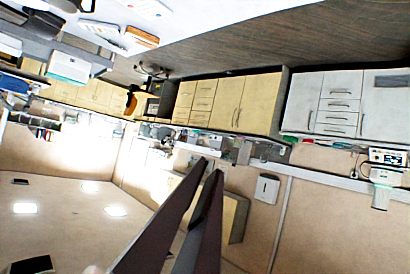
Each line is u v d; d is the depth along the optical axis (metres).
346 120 2.120
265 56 2.593
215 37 2.414
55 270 2.114
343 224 2.398
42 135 5.320
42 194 4.092
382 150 1.853
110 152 6.536
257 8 0.541
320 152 2.756
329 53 2.180
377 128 1.906
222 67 3.220
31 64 4.516
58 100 5.001
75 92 5.235
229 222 3.087
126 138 6.510
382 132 1.869
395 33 1.605
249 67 3.009
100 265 2.441
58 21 0.792
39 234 2.673
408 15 1.447
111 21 0.770
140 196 5.377
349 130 2.083
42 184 4.674
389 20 1.495
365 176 2.219
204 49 2.768
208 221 0.083
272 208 3.040
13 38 0.984
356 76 2.118
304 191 2.795
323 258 2.453
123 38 0.902
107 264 2.508
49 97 4.861
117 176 6.426
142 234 0.064
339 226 2.423
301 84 2.521
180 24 0.700
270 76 2.753
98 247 2.844
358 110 2.056
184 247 0.085
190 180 0.094
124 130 6.707
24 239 2.499
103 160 6.425
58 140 5.594
